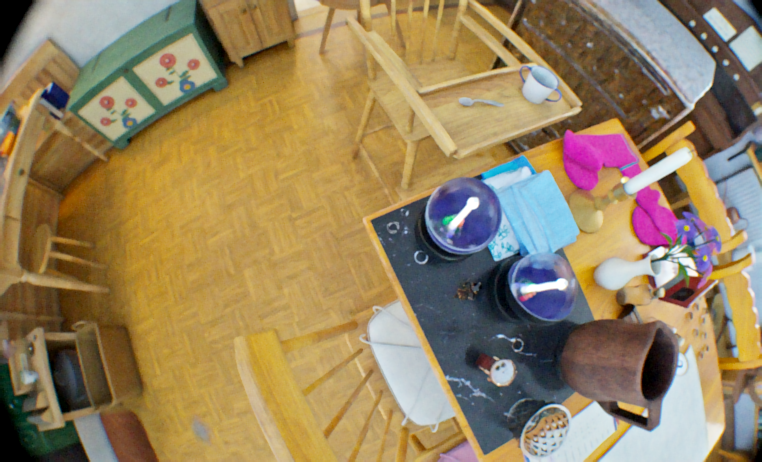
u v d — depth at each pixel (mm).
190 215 1176
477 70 1540
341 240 1183
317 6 1705
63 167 1057
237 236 1162
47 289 873
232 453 871
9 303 531
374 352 648
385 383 627
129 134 1221
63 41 632
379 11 1699
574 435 326
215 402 938
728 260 826
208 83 1316
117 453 741
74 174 1179
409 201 430
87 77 810
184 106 1377
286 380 293
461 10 604
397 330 626
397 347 615
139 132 1316
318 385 369
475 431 334
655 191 450
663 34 422
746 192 780
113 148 1277
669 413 324
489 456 322
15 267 422
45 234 647
